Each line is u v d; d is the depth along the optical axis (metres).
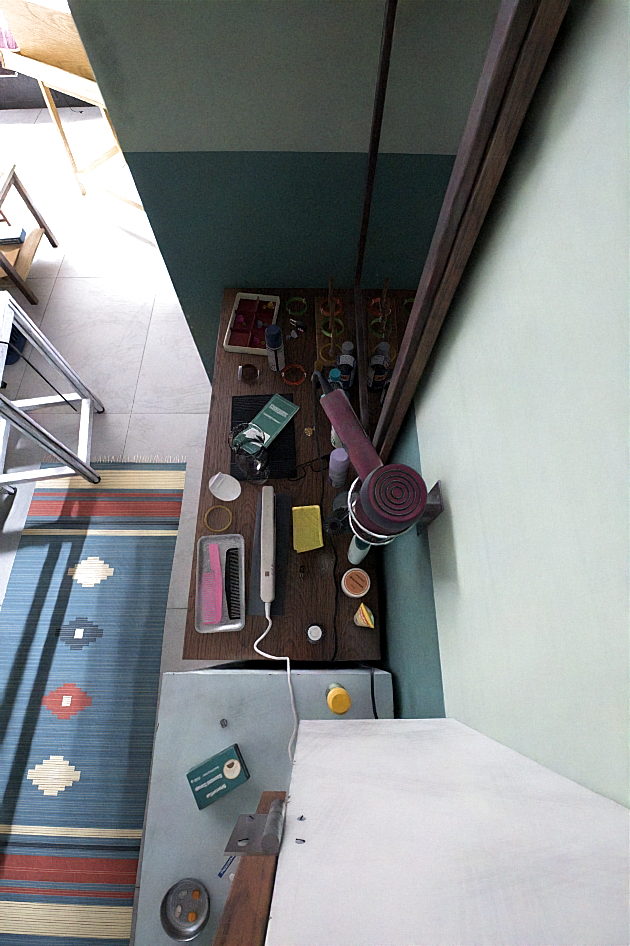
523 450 0.334
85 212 2.556
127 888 1.306
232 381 1.197
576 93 0.257
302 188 1.046
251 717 0.768
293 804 0.228
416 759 0.317
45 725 1.485
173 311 2.247
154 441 1.942
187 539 1.765
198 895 0.657
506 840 0.182
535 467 0.315
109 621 1.630
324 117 0.898
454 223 0.381
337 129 0.920
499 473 0.377
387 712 0.774
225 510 1.048
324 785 0.260
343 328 1.247
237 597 0.960
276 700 0.780
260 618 0.950
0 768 1.429
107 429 1.963
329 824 0.202
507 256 0.359
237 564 0.994
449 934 0.121
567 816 0.205
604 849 0.169
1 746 1.455
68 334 2.180
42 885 1.302
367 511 0.512
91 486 1.847
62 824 1.370
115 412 2.000
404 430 0.772
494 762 0.305
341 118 0.899
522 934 0.120
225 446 1.117
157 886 0.667
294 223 1.137
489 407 0.399
